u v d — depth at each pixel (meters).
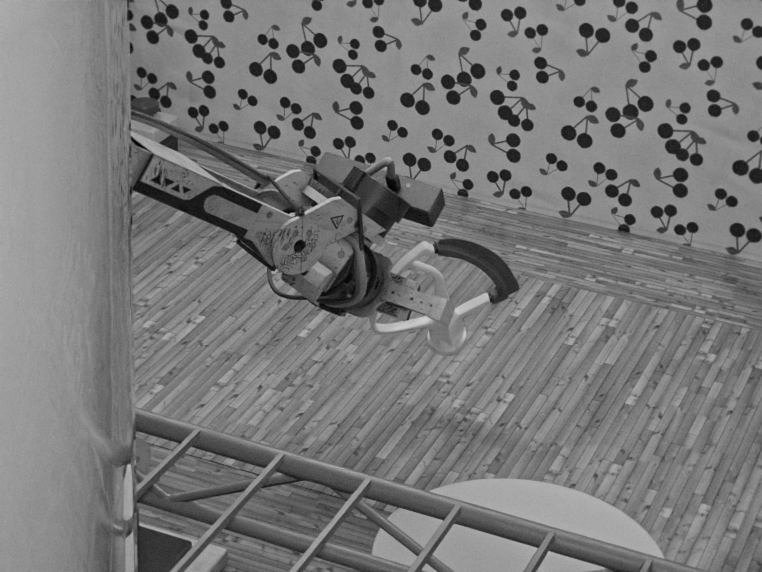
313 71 2.432
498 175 2.386
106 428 0.333
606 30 2.240
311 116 2.462
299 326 2.070
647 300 2.176
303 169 2.473
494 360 2.023
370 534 1.713
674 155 2.274
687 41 2.204
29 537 0.313
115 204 0.321
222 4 2.444
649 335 2.094
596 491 1.797
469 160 2.394
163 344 2.017
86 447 0.324
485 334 2.076
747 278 2.243
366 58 2.391
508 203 2.397
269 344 2.029
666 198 2.303
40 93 0.281
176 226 2.289
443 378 1.981
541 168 2.356
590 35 2.251
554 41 2.274
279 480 0.529
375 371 1.987
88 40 0.293
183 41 2.494
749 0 2.152
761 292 2.211
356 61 2.399
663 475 1.829
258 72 2.467
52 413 0.308
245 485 0.536
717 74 2.206
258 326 2.065
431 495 0.506
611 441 1.882
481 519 0.500
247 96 2.490
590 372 2.010
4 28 0.269
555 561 1.673
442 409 1.923
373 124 2.429
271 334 2.050
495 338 2.069
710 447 1.882
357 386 1.956
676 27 2.202
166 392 1.925
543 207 2.379
